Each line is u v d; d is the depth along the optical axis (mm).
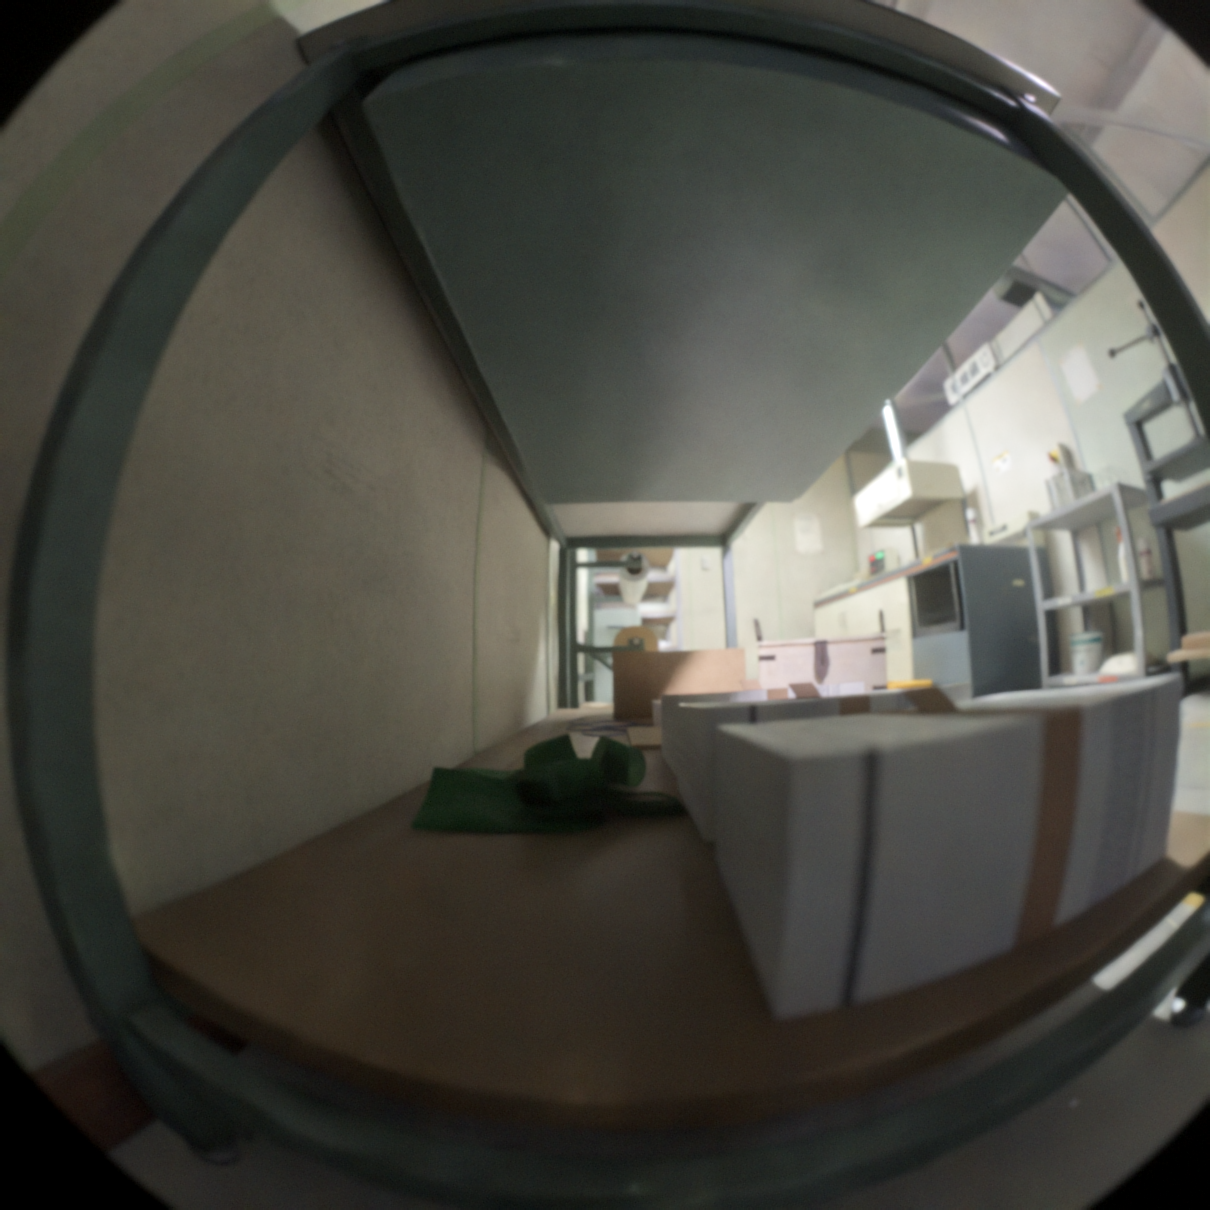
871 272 376
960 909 132
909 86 195
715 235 355
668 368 577
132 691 173
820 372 568
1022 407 2181
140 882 138
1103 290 1270
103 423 107
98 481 109
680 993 152
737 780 243
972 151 200
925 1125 59
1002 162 197
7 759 69
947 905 133
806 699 423
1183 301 117
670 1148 137
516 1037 119
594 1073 102
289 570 351
